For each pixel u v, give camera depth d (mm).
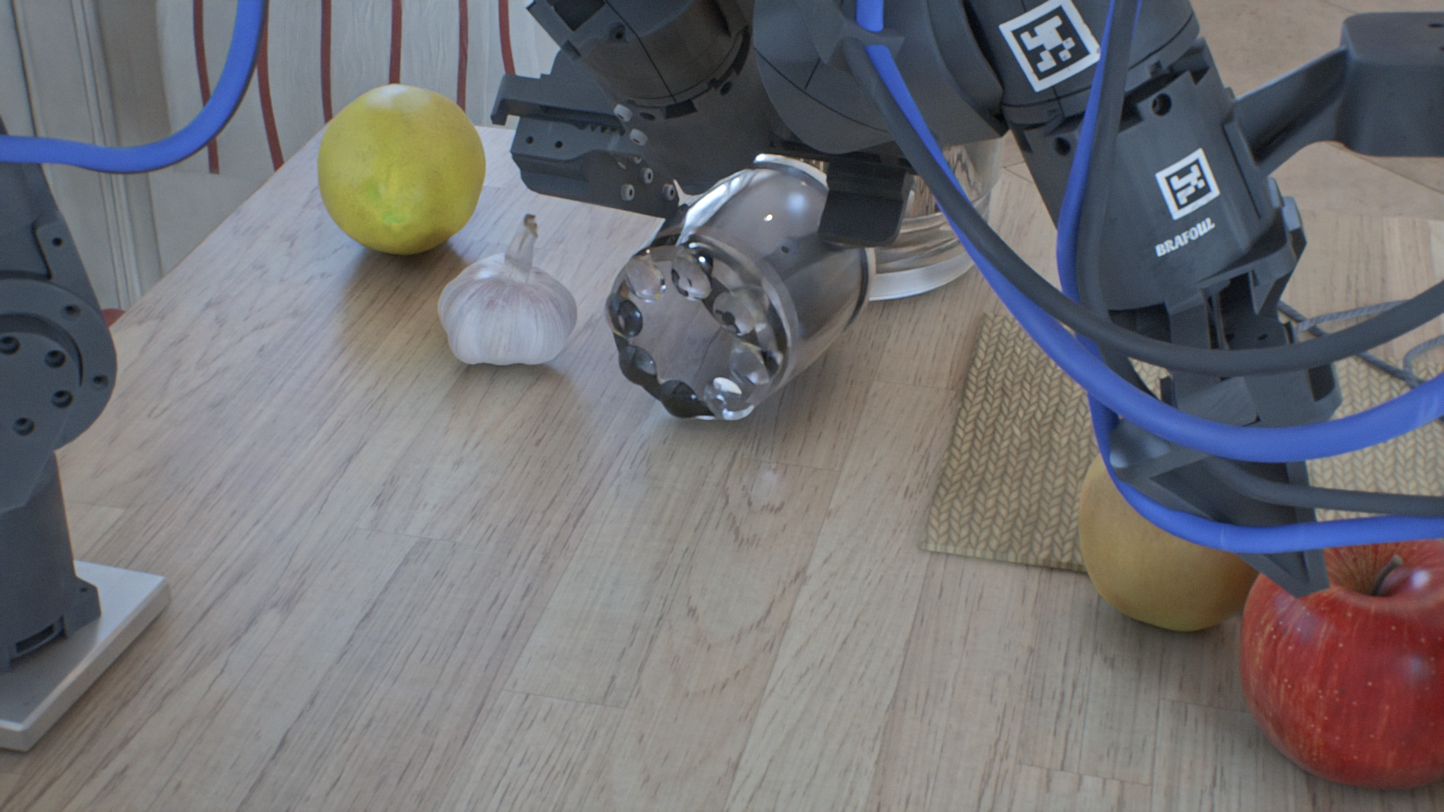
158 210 1905
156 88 1844
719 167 746
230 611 724
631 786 646
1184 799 645
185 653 703
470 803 639
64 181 1916
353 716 675
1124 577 699
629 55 670
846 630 718
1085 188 549
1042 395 857
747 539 767
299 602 729
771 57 605
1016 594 739
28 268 623
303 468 806
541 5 671
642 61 673
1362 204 2906
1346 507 560
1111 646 713
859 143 618
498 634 714
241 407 846
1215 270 577
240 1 671
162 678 691
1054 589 742
